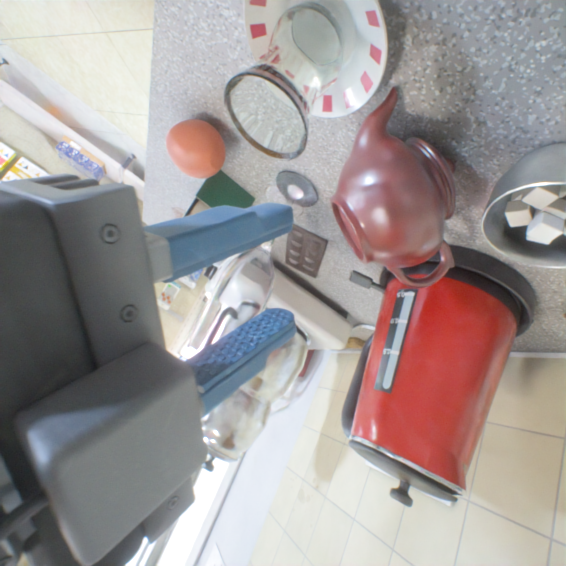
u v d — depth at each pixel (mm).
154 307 99
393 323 385
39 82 2398
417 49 232
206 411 144
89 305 84
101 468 73
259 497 917
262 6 242
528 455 420
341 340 653
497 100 235
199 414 92
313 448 806
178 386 84
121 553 108
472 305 354
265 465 977
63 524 71
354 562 553
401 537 506
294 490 786
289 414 1010
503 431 460
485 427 483
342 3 226
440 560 445
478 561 408
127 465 78
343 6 227
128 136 2434
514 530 394
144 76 1827
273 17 249
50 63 2142
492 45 211
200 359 155
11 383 74
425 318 362
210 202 456
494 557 397
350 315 684
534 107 228
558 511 369
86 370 87
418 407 333
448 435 323
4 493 74
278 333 173
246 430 612
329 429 791
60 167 2634
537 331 432
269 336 169
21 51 2184
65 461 66
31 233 71
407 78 251
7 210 69
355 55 246
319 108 285
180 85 370
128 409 76
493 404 490
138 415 77
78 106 2418
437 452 318
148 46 1637
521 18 194
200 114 394
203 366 150
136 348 96
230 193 471
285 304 616
